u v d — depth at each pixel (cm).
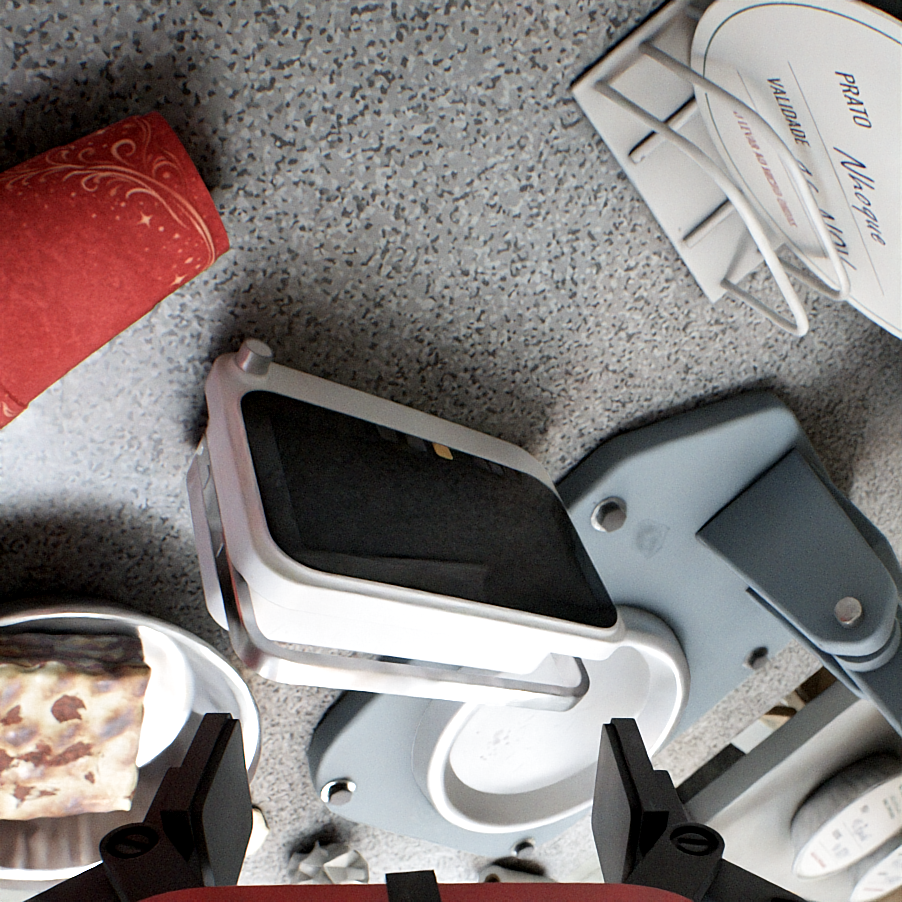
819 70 22.9
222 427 27.5
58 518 31.4
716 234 35.4
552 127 28.9
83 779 38.6
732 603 55.4
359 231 28.9
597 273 35.0
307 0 21.7
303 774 51.4
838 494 46.2
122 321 23.0
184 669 40.7
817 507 44.8
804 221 32.5
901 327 34.8
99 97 21.1
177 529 34.8
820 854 87.8
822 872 93.0
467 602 29.9
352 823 57.7
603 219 33.0
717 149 31.8
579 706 56.0
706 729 71.2
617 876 18.1
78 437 29.4
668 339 39.5
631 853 17.3
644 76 28.2
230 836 17.3
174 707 42.2
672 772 74.1
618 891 13.9
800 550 44.7
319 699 47.2
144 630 37.8
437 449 34.4
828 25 20.7
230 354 29.6
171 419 30.9
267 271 28.4
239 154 24.6
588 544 45.0
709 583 52.6
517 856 66.3
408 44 24.3
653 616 52.3
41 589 33.3
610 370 39.5
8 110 19.9
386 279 30.9
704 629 56.1
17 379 21.5
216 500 28.7
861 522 45.1
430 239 30.4
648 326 38.4
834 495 46.2
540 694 34.7
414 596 28.4
